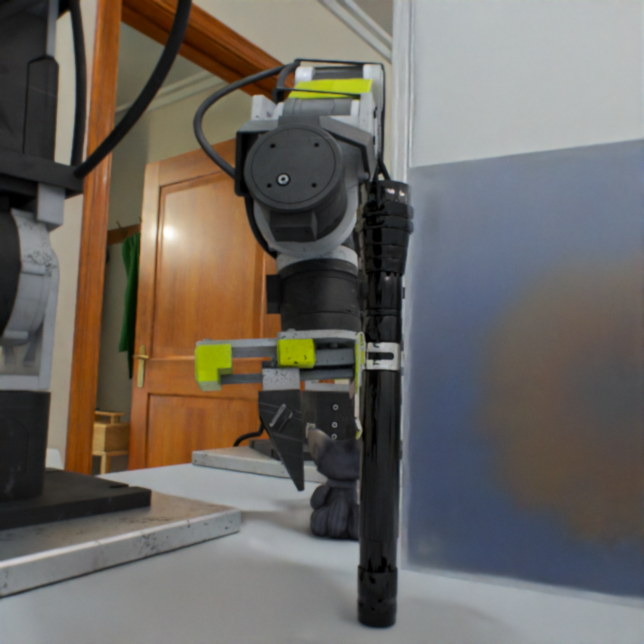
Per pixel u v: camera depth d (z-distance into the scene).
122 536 0.290
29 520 0.302
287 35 2.290
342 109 0.424
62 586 0.259
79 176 0.346
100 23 1.616
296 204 0.333
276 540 0.343
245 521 0.387
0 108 0.329
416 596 0.259
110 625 0.220
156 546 0.306
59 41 1.542
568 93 0.915
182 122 3.336
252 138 0.396
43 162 0.335
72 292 1.548
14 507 0.302
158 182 3.042
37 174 0.332
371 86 0.516
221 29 1.985
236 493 0.482
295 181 0.337
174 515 0.335
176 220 2.934
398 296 0.236
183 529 0.321
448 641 0.214
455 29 1.033
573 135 0.905
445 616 0.237
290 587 0.266
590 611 0.247
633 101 0.862
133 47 2.973
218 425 2.630
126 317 3.272
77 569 0.269
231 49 2.027
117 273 3.568
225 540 0.340
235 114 3.085
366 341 0.237
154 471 0.582
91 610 0.233
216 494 0.475
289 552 0.320
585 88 0.901
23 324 0.328
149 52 3.014
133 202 3.539
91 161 0.339
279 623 0.226
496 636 0.220
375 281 0.236
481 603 0.253
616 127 0.872
